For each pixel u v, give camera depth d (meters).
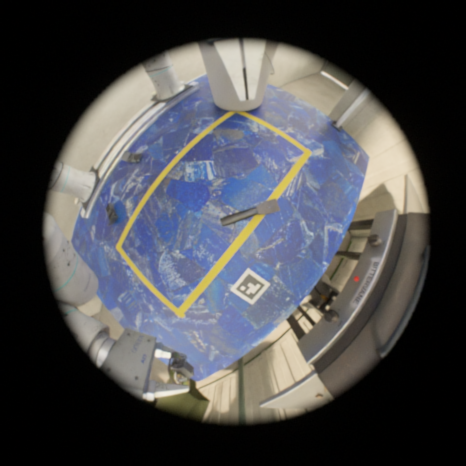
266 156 0.329
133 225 0.324
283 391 0.181
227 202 0.324
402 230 0.188
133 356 0.093
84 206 0.283
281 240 0.319
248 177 0.326
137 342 0.124
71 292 0.076
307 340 0.276
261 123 0.335
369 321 0.164
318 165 0.327
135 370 0.073
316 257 0.316
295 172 0.326
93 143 0.308
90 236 0.324
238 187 0.325
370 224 0.357
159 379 0.960
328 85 1.170
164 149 0.334
